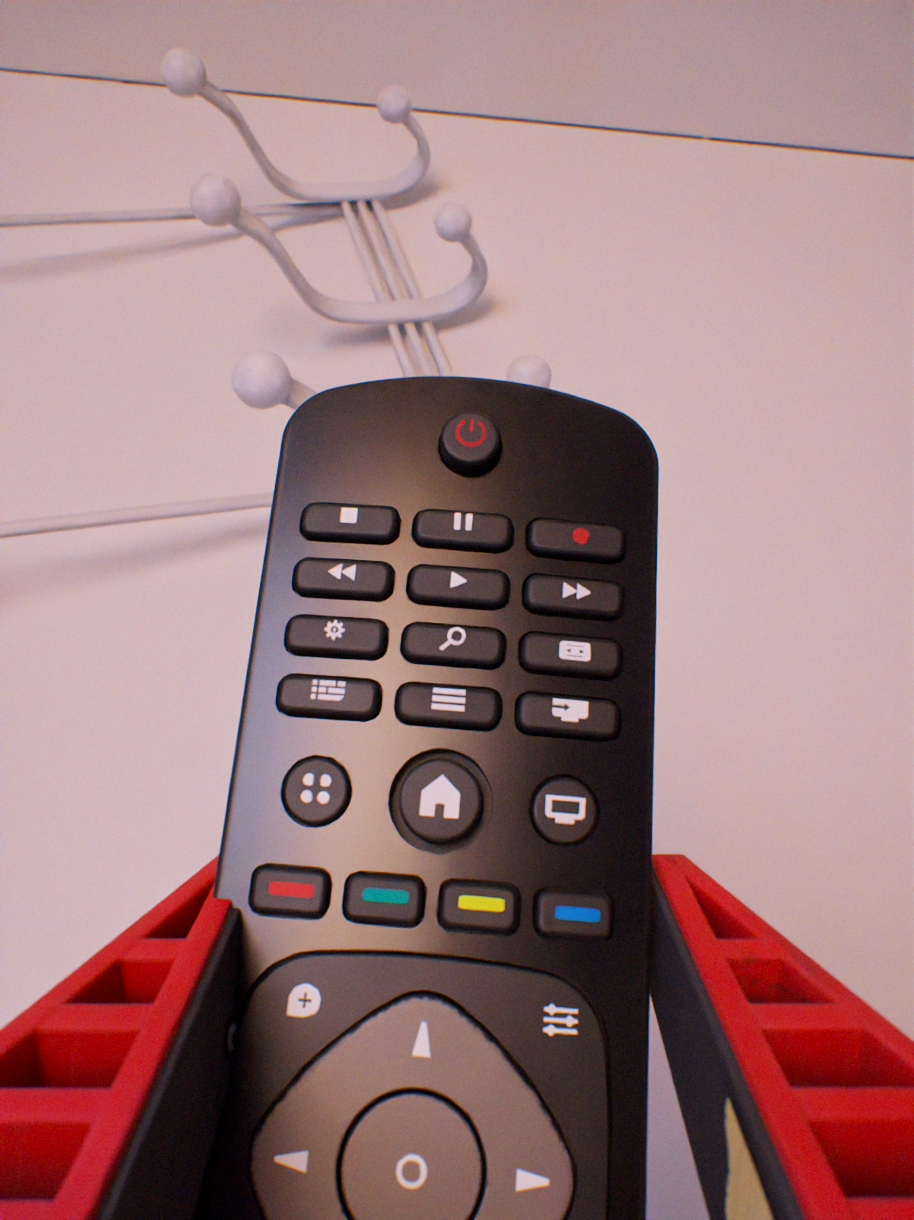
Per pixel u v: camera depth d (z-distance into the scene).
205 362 0.433
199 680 0.346
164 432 0.411
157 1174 0.074
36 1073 0.083
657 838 0.307
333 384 0.422
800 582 0.356
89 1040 0.083
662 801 0.314
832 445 0.391
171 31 0.527
